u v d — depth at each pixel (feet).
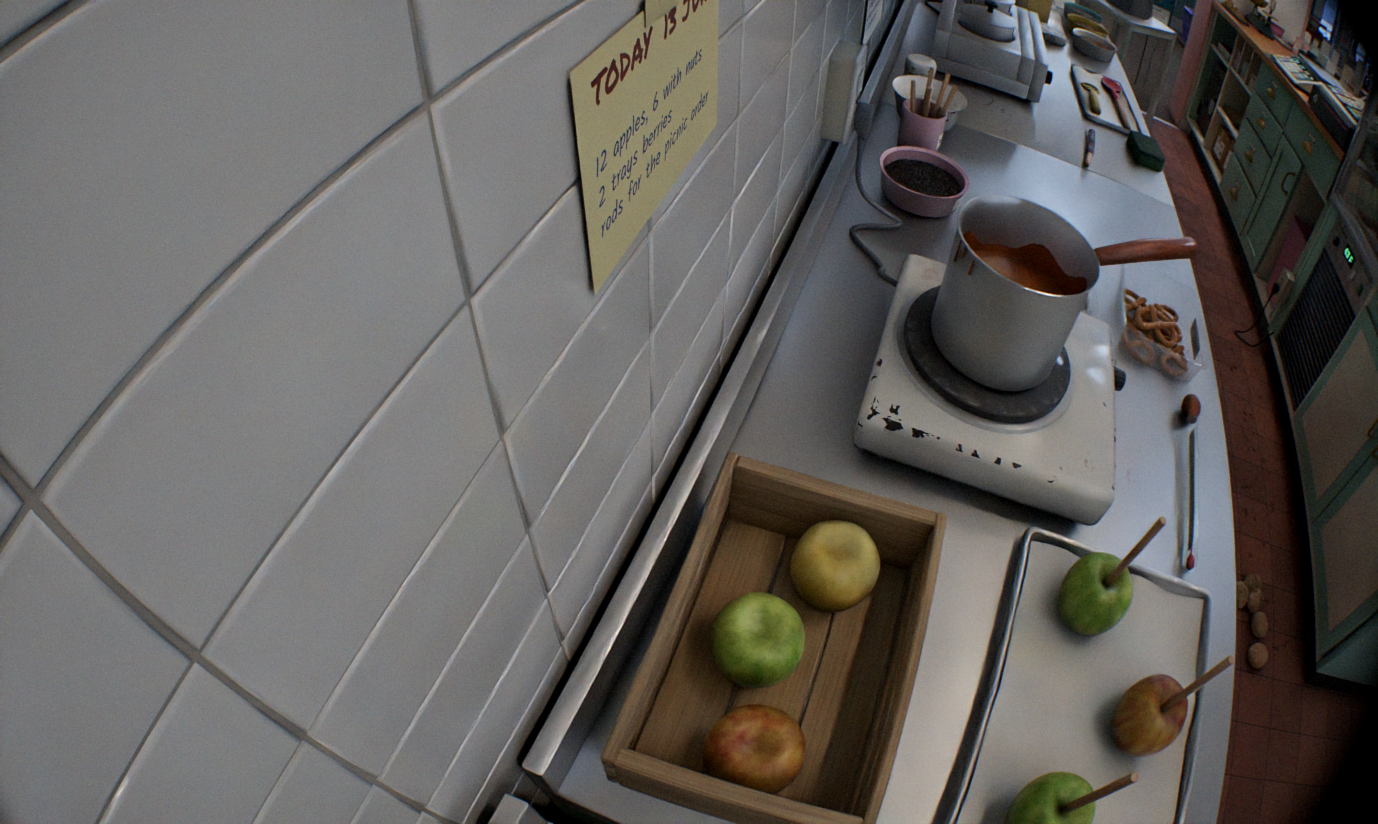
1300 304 5.694
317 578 0.710
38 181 0.304
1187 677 1.648
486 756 1.365
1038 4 5.011
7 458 0.329
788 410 2.433
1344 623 3.475
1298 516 5.064
